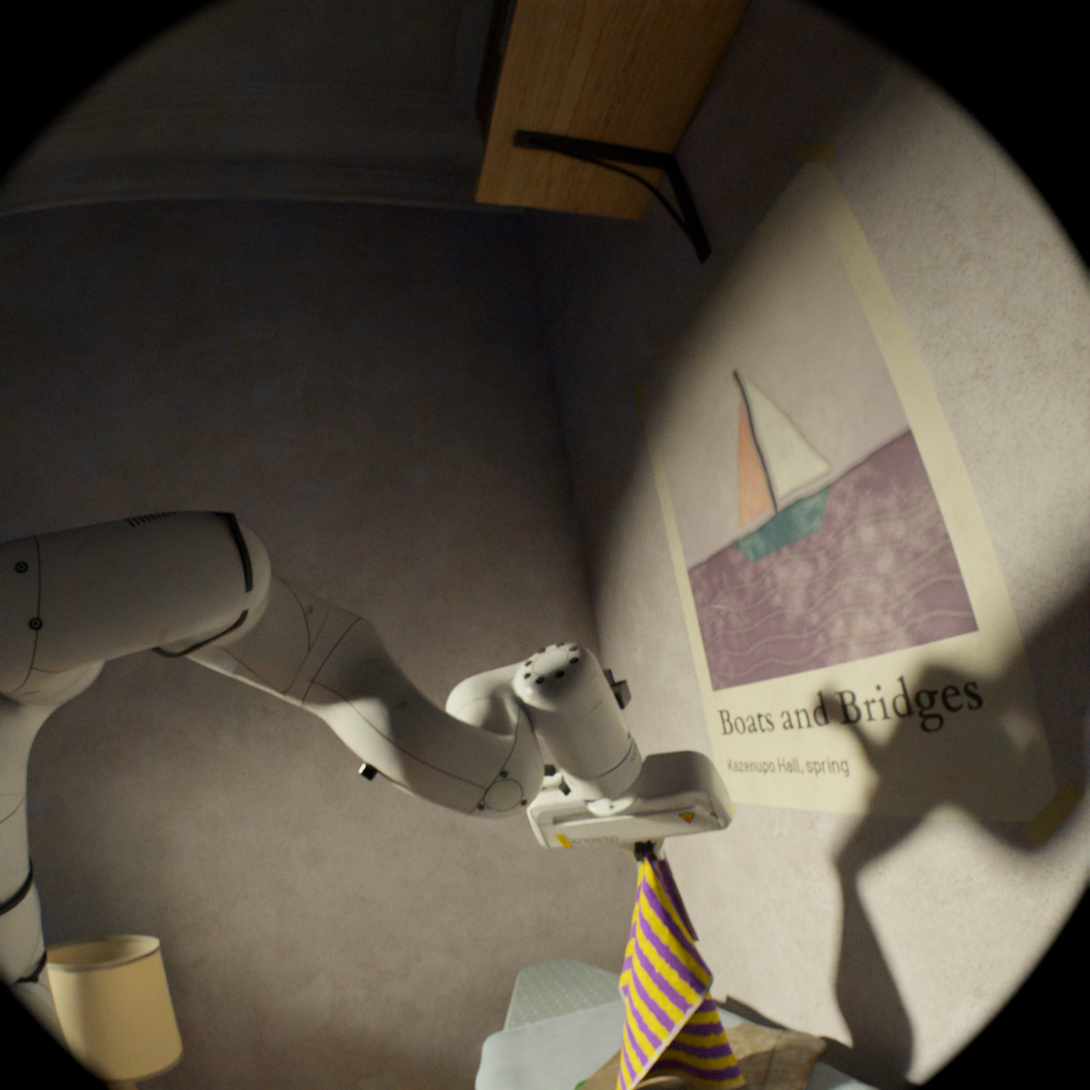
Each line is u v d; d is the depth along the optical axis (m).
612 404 1.124
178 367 1.241
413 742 0.400
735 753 0.790
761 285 0.675
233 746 1.030
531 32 0.632
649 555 1.010
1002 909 0.405
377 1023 0.933
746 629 0.754
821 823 0.628
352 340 1.363
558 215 1.343
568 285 1.313
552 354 1.454
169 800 0.975
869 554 0.551
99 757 0.968
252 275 1.362
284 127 1.409
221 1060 0.855
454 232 1.550
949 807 0.466
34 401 1.140
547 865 1.086
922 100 0.413
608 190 0.883
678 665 0.934
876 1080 0.510
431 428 1.333
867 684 0.560
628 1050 0.509
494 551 1.270
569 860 1.098
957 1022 0.426
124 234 1.322
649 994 0.511
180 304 1.293
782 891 0.694
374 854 1.026
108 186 1.339
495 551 1.270
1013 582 0.408
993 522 0.423
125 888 0.911
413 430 1.321
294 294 1.370
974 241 0.405
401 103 1.400
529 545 1.294
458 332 1.439
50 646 0.284
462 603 1.215
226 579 0.340
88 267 1.271
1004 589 0.416
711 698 0.843
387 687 0.410
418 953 0.987
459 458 1.324
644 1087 0.543
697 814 0.516
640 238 0.962
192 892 0.936
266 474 1.209
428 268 1.487
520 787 0.423
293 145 1.449
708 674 0.848
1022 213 0.354
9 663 0.273
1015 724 0.407
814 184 0.568
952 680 0.465
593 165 0.836
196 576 0.330
